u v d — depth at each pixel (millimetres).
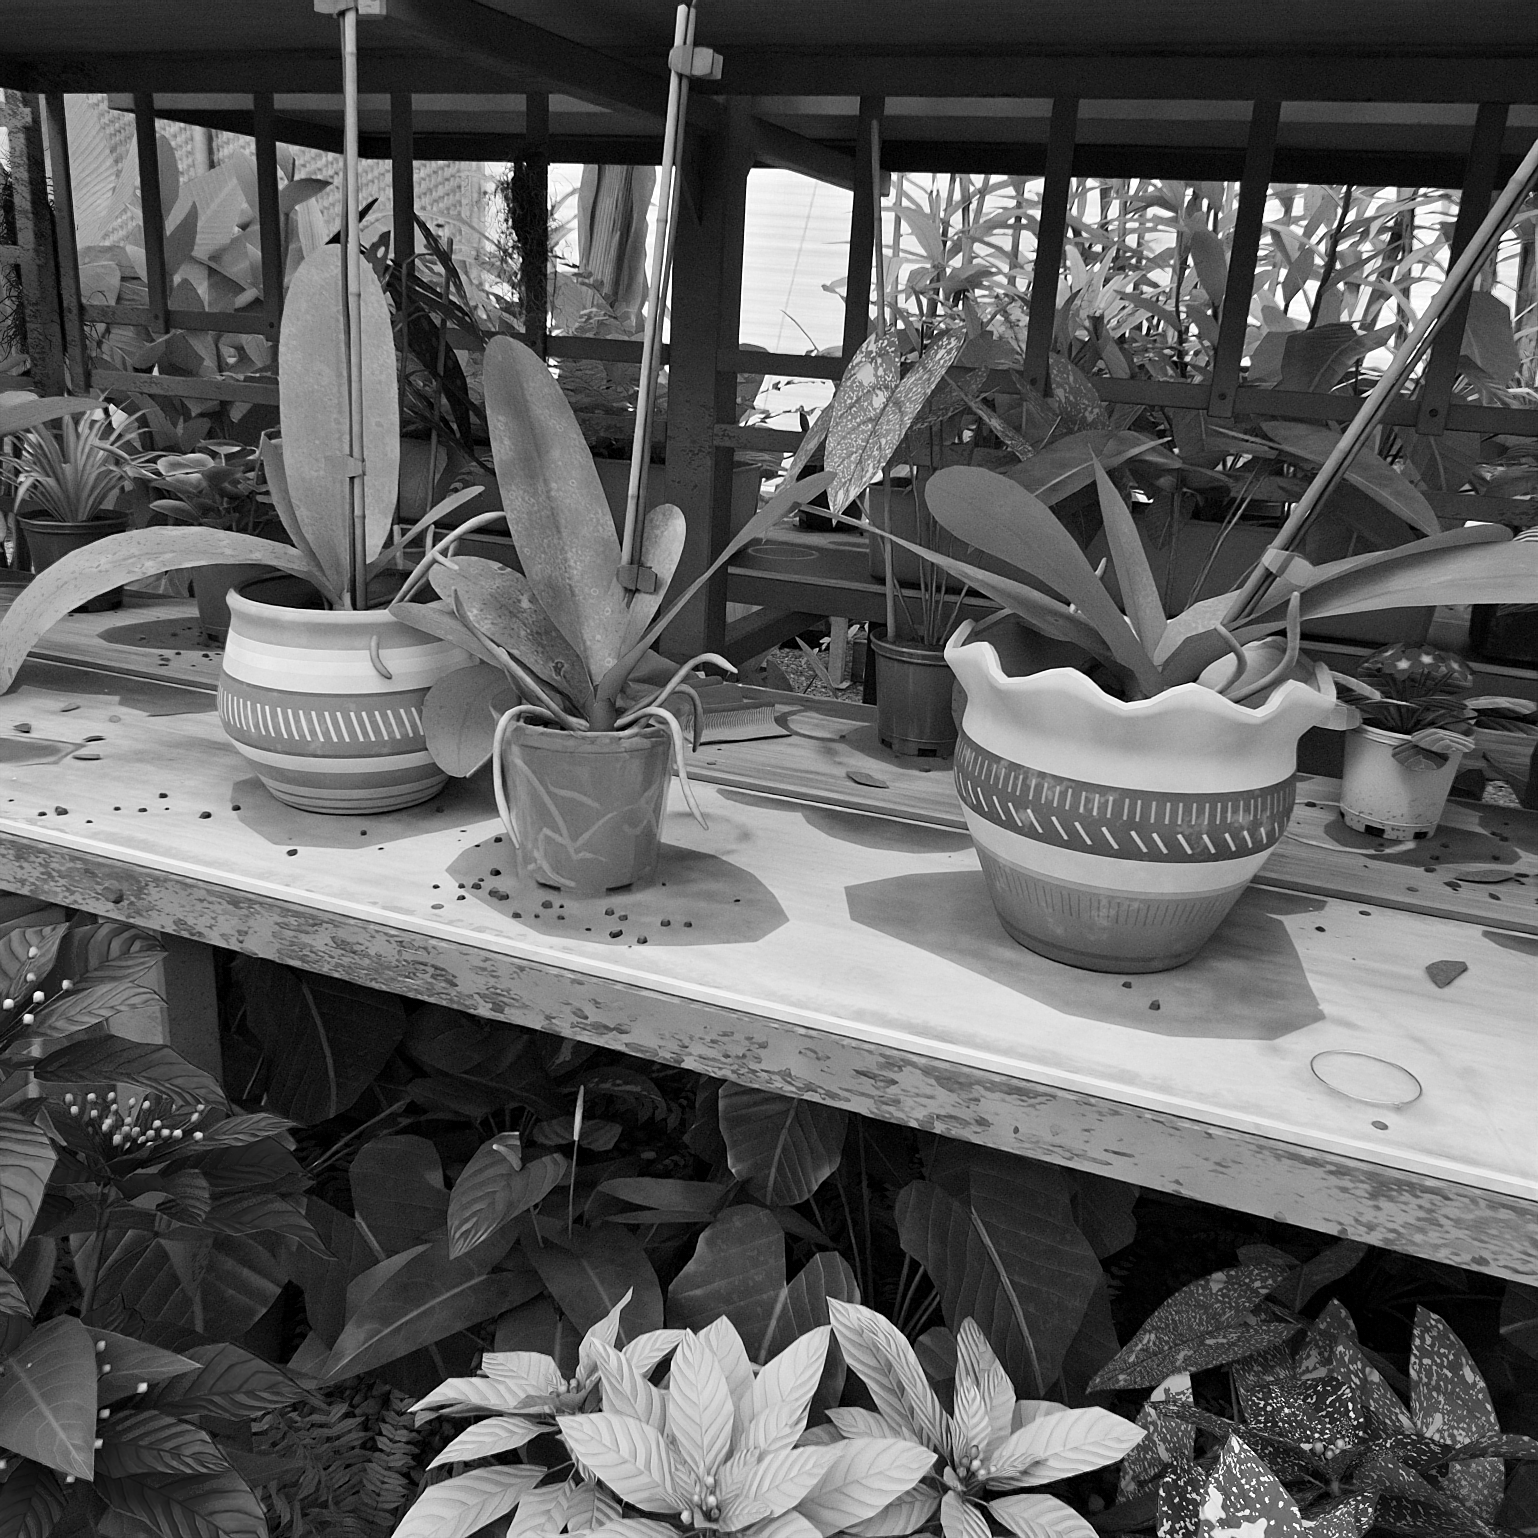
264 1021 1001
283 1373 750
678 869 850
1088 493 1073
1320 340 1526
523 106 1566
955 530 735
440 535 1321
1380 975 766
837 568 1914
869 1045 677
